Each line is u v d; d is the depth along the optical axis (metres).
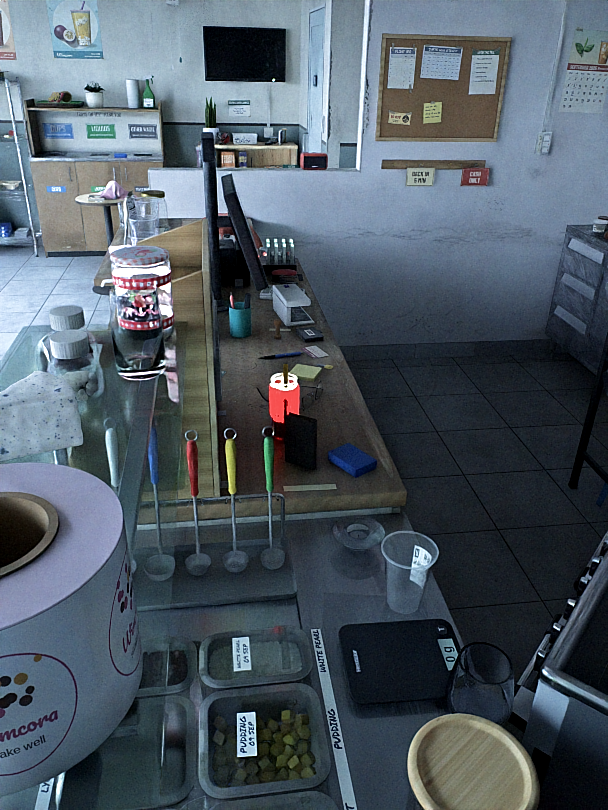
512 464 3.108
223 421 1.593
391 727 0.926
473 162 3.659
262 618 1.101
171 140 6.154
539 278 4.066
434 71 3.414
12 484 0.446
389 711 0.948
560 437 3.344
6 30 5.570
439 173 3.678
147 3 5.623
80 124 5.972
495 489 2.922
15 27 5.571
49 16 5.567
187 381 1.180
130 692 0.439
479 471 3.049
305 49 5.648
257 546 1.258
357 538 1.255
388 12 3.270
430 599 1.148
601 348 3.605
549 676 0.952
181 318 1.123
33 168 5.684
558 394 3.782
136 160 5.761
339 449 1.448
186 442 1.239
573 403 3.685
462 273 3.979
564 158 3.737
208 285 1.103
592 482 2.989
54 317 0.871
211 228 2.176
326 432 1.557
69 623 0.362
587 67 3.522
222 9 5.721
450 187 3.723
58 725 0.383
